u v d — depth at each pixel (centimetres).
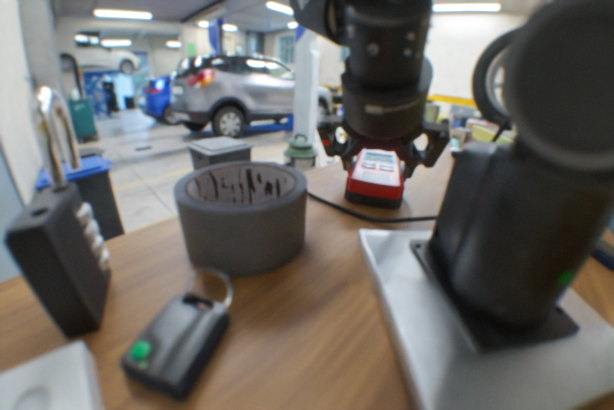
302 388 9.8
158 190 240.4
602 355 8.5
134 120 761.7
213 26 543.5
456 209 14.1
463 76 561.3
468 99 572.3
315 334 12.3
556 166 7.5
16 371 6.9
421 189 31.6
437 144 22.1
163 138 477.7
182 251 18.0
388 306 12.8
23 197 84.1
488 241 10.6
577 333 9.9
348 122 21.2
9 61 98.7
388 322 12.6
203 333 10.6
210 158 154.4
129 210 199.6
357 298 14.7
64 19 498.1
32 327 10.3
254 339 11.9
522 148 8.5
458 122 569.7
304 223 18.5
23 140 107.6
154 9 589.8
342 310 13.8
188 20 704.6
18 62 121.8
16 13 123.0
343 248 19.4
